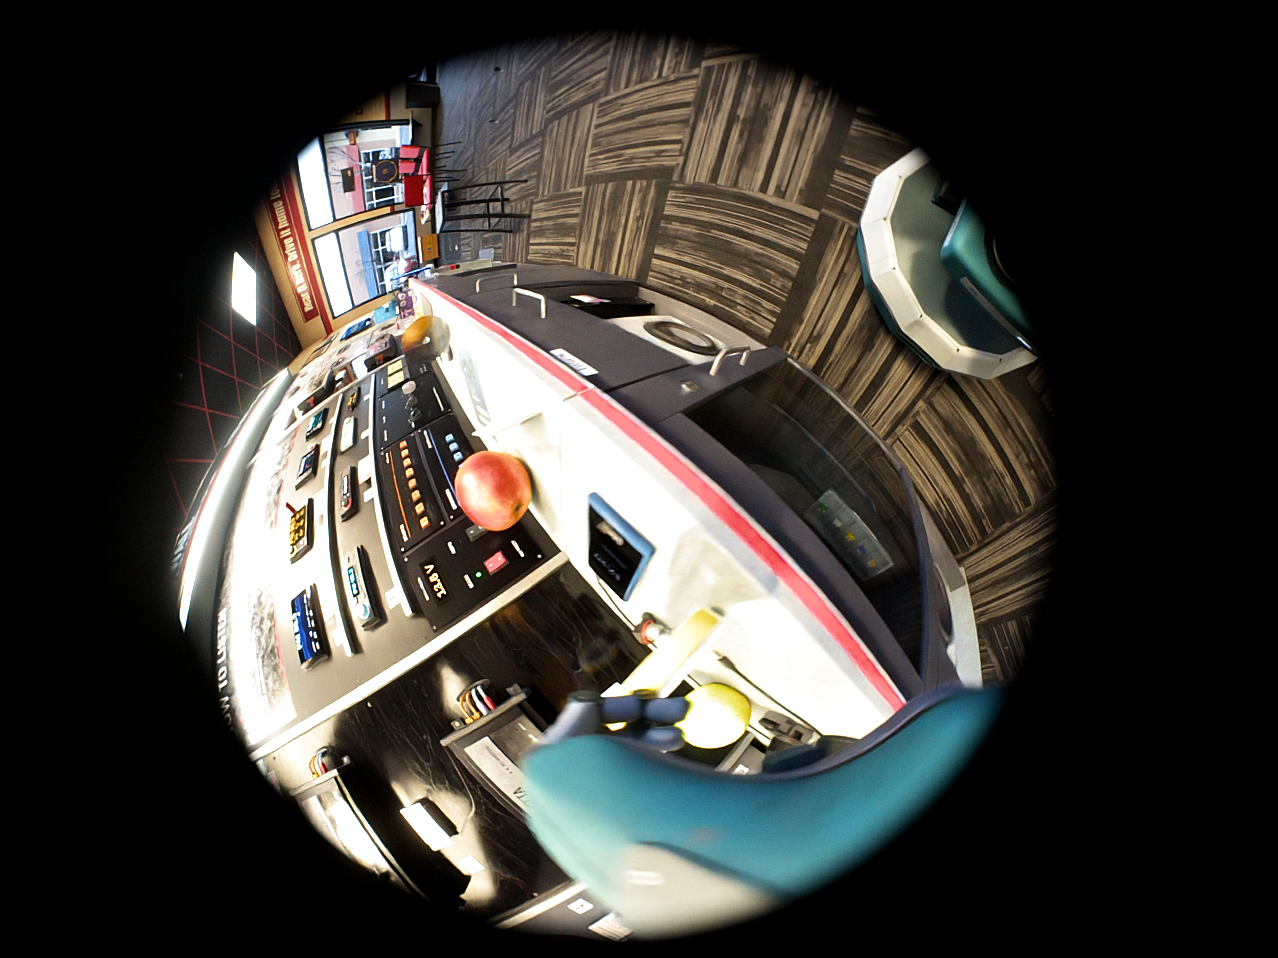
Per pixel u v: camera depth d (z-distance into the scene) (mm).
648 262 811
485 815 111
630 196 606
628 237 776
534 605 387
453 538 421
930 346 170
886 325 313
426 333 357
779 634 124
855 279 312
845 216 197
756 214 393
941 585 256
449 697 247
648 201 586
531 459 323
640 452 170
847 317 409
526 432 288
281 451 373
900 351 313
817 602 117
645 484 162
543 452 275
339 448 470
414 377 720
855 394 516
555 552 454
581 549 352
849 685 80
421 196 896
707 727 171
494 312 366
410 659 256
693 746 255
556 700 293
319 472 401
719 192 404
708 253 620
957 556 261
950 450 259
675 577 191
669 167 411
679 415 231
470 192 1159
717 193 411
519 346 242
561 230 963
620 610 371
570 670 330
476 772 151
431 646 285
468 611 352
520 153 602
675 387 264
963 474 226
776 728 144
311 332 1708
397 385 677
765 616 128
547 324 335
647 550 186
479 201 854
